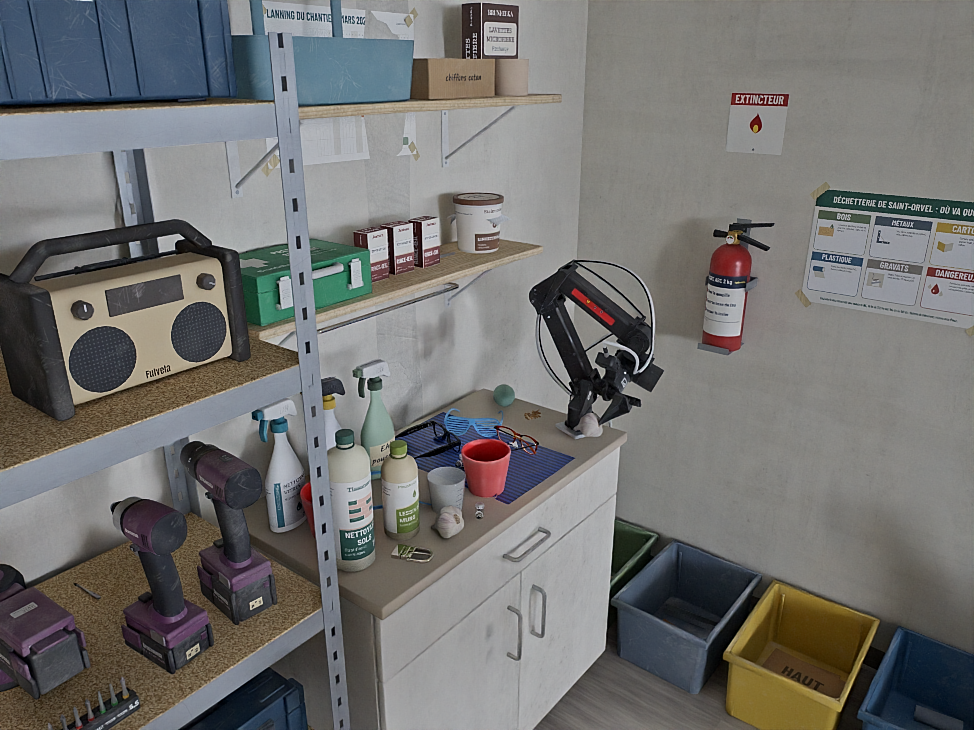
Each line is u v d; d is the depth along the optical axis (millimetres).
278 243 1559
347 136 1635
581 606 2010
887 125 1842
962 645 2088
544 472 1756
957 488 1981
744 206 2109
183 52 927
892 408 2023
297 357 1115
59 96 831
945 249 1841
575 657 2055
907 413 2003
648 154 2238
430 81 1493
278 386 1069
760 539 2375
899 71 1796
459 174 1947
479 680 1672
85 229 1253
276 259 1429
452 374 2114
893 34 1782
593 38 2239
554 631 1915
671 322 2349
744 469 2340
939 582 2077
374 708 1437
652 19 2117
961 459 1955
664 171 2223
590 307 1814
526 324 2349
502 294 2214
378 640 1365
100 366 942
